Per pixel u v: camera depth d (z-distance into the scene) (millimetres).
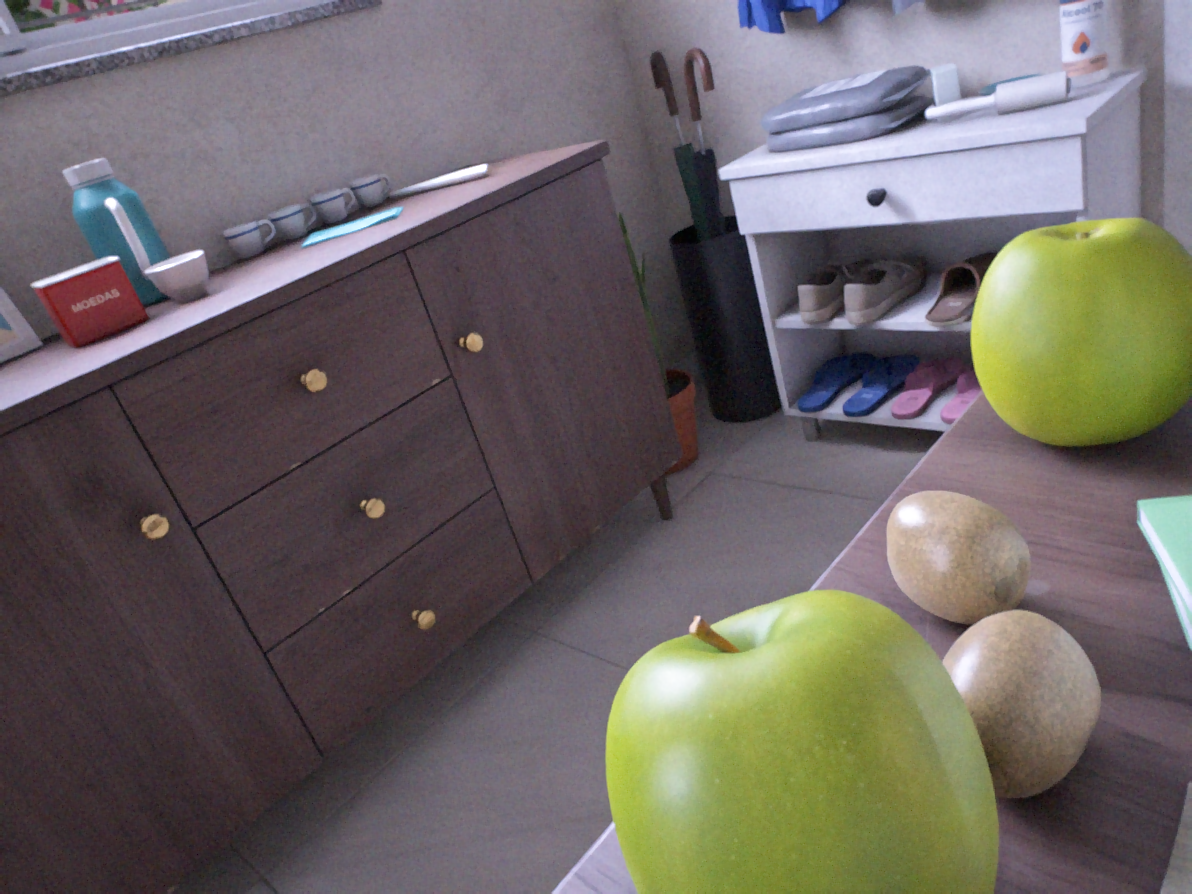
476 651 1677
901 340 2032
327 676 1288
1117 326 343
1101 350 347
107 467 1046
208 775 1177
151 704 1113
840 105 1587
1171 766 248
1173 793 241
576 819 1255
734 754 180
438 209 1375
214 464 1135
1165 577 310
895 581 349
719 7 1942
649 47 2113
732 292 2057
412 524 1365
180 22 1446
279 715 1240
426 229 1310
